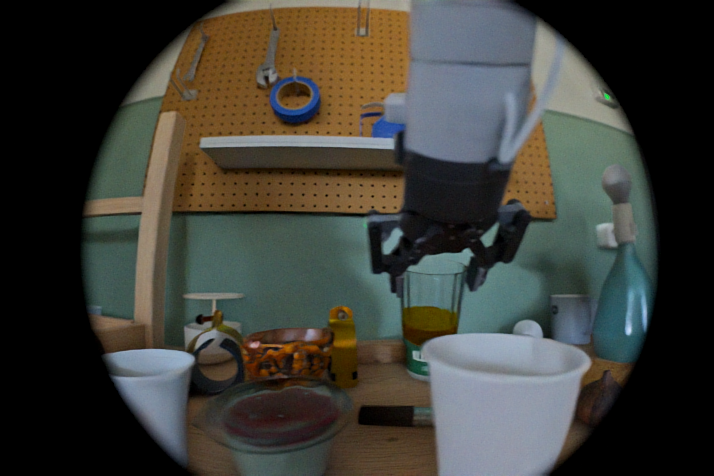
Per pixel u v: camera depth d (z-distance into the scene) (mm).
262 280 540
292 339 341
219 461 172
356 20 614
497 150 134
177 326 513
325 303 545
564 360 134
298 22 601
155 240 371
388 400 301
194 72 542
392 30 618
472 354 176
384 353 441
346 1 648
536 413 95
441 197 158
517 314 575
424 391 324
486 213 165
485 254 219
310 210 543
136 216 533
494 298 575
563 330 510
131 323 357
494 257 237
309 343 268
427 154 146
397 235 575
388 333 548
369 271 561
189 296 399
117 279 512
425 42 113
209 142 445
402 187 565
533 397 96
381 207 556
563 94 668
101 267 510
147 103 566
